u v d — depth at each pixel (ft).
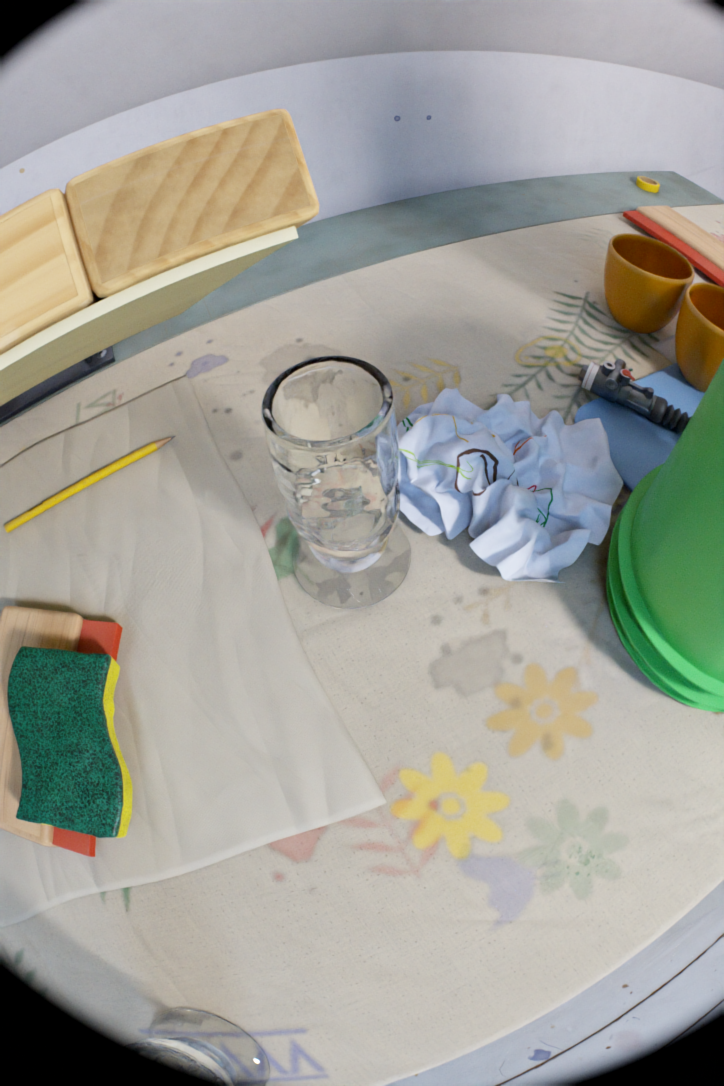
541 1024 2.282
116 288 0.207
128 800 0.793
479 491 1.082
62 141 1.274
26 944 0.620
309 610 1.099
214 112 1.520
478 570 1.143
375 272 1.782
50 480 1.303
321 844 0.835
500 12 1.422
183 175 0.198
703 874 0.741
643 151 2.599
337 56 1.531
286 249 1.931
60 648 0.958
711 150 2.795
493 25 1.522
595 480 1.216
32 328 0.193
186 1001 0.617
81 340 0.341
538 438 1.271
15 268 0.178
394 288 1.721
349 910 0.762
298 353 1.539
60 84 0.987
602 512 1.125
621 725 0.942
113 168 0.182
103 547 1.182
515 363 1.502
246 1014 0.615
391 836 0.845
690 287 1.309
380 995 0.656
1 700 0.880
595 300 1.700
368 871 0.806
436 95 1.865
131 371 1.537
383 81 1.715
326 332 1.591
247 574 1.142
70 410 1.456
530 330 1.591
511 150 2.274
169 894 0.756
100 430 1.396
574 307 1.670
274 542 1.189
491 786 0.893
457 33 1.550
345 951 0.712
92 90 1.112
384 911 0.761
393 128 1.930
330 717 0.972
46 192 0.173
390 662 1.036
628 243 1.526
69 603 1.098
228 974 0.667
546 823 0.845
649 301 1.427
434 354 1.524
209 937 0.712
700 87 2.263
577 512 1.161
